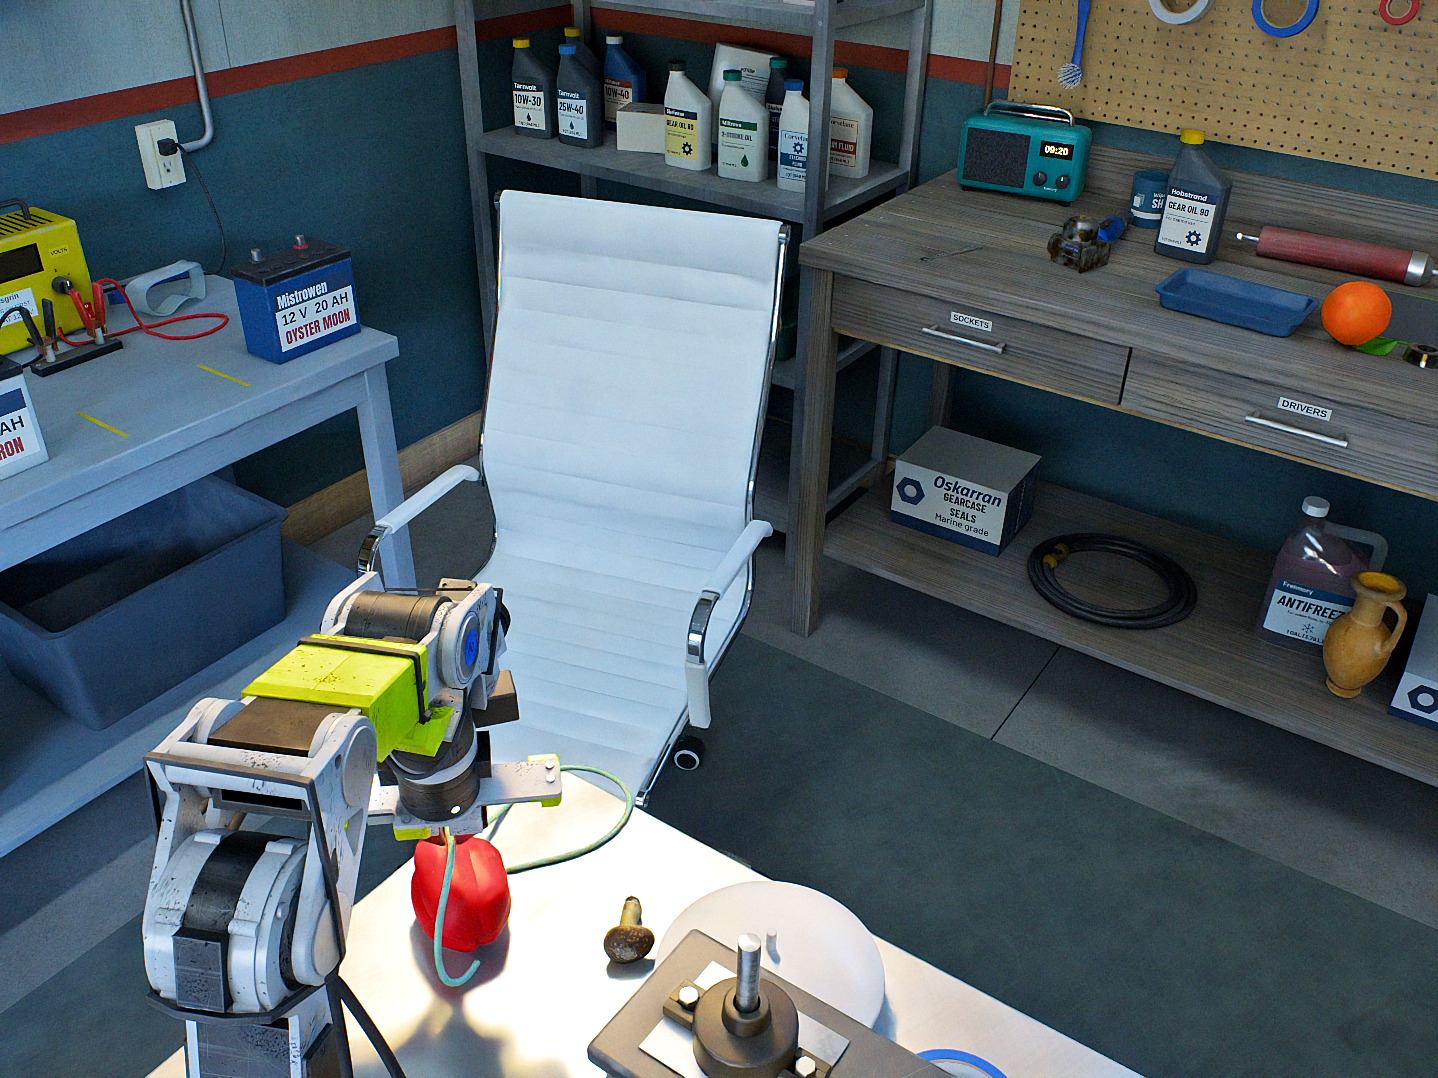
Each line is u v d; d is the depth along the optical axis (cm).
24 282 198.9
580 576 201.7
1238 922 202.2
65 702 207.5
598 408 189.3
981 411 295.3
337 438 294.0
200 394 190.8
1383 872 212.0
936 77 264.3
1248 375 184.2
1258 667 226.5
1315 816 223.7
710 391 184.0
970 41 256.4
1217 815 223.7
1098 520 271.0
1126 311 196.5
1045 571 248.6
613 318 187.1
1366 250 211.6
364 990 88.6
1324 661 218.3
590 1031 86.1
